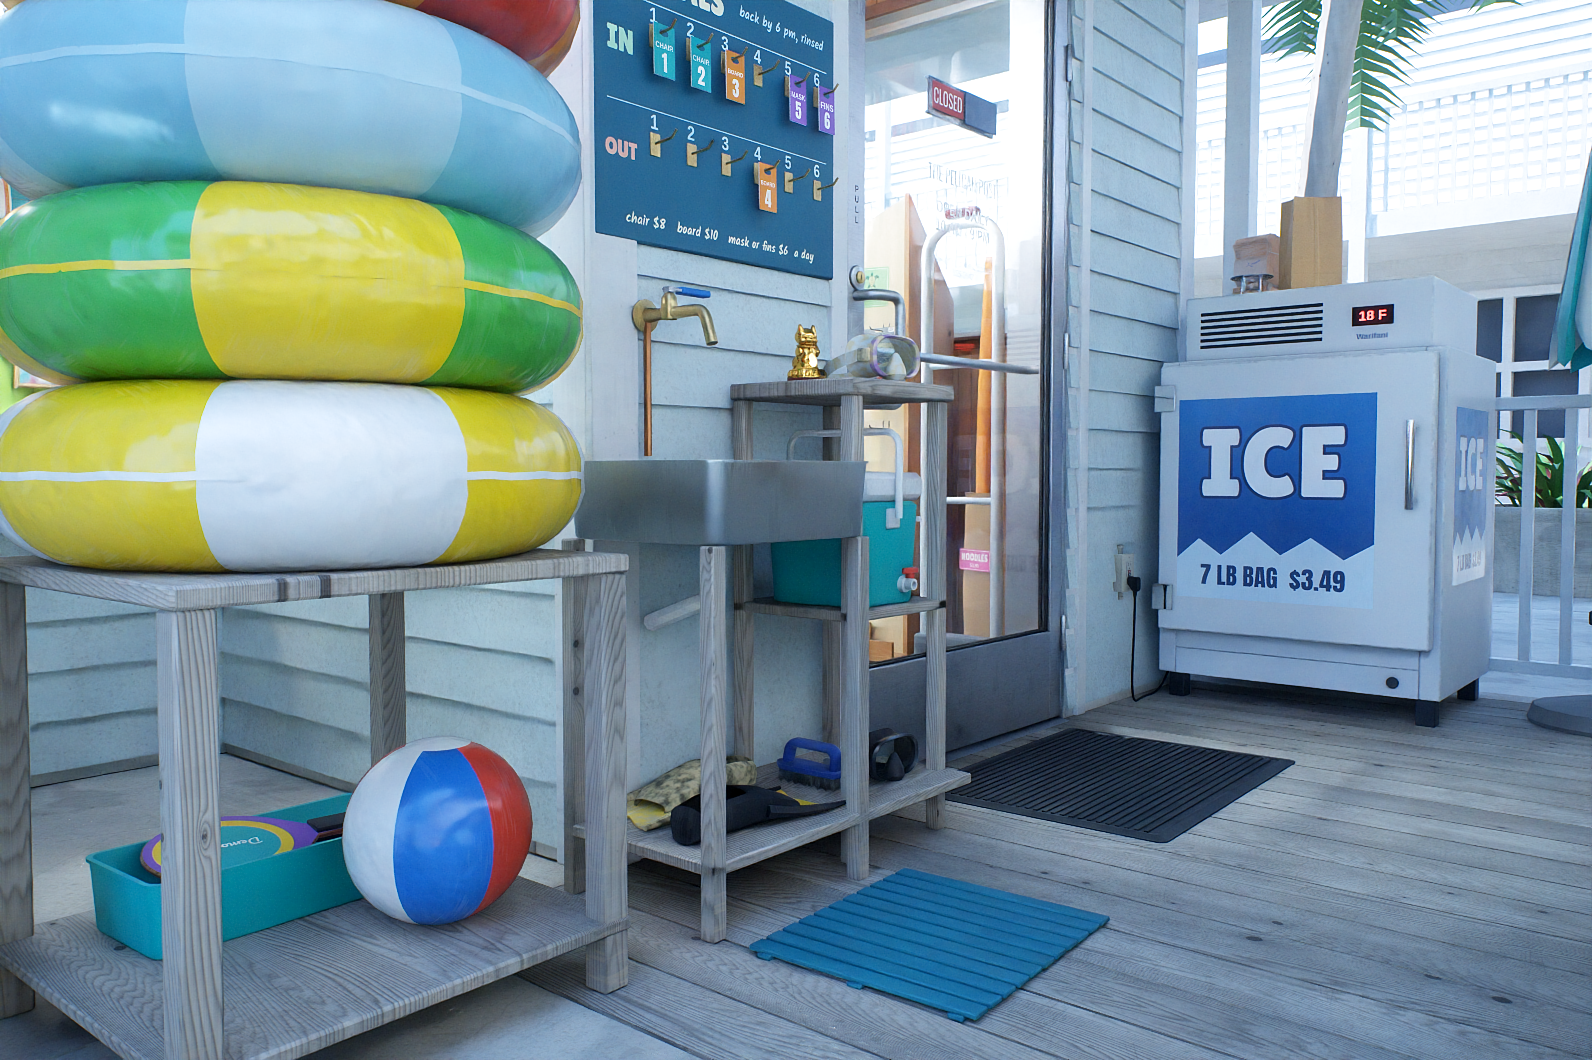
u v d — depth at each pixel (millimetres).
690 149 2219
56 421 1278
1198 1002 1615
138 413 1257
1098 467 3546
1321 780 2767
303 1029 1323
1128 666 3757
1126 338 3676
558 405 2122
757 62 2355
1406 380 3262
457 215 1395
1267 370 3498
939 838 2327
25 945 1562
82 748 2786
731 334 2334
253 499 1249
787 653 2497
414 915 1555
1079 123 3404
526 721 2237
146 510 1245
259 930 1602
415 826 1520
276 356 1289
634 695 2157
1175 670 3771
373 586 1346
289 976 1461
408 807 1529
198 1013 1217
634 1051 1479
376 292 1290
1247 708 3599
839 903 1939
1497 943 1820
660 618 2121
